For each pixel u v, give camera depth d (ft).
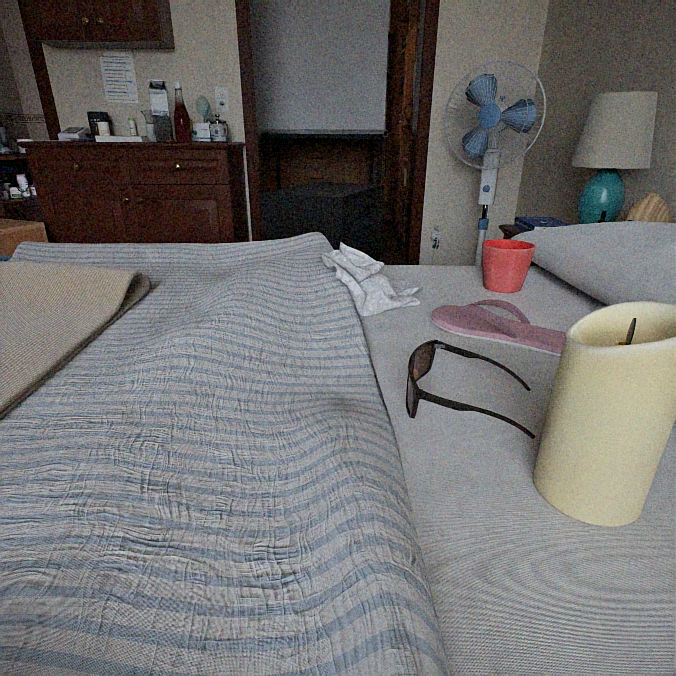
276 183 16.475
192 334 2.014
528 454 1.524
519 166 8.203
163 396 1.689
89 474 1.278
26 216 11.883
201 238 7.222
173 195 6.944
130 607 0.958
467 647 0.943
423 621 0.830
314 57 10.527
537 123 7.617
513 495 1.347
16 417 1.557
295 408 1.704
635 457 1.138
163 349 1.935
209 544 1.140
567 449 1.221
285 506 1.266
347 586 0.950
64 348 1.956
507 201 8.450
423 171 8.164
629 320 1.263
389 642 0.784
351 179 16.466
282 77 10.703
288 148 16.041
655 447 1.136
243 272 2.680
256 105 7.825
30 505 1.176
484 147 6.656
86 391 1.717
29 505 1.176
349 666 0.826
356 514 1.074
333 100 10.882
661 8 4.774
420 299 3.000
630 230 3.080
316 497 1.234
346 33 10.325
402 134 13.815
